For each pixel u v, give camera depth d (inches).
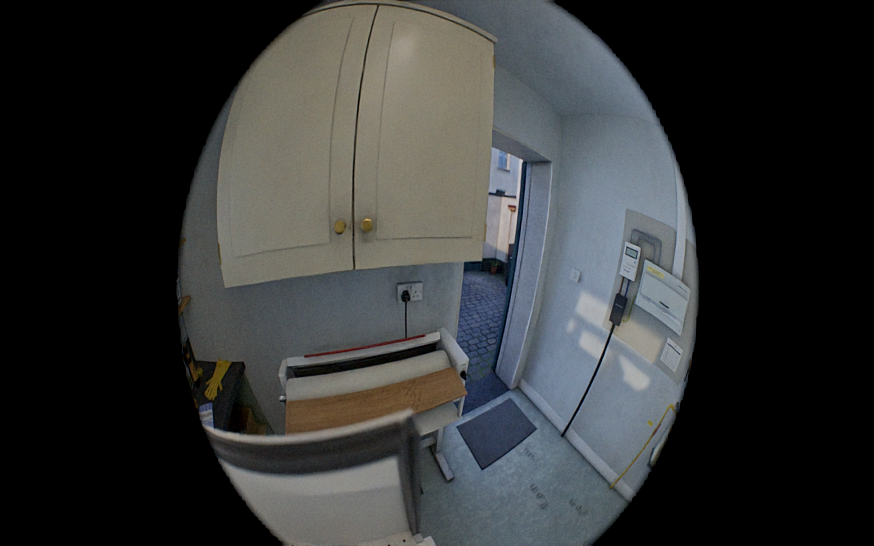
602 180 40.62
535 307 68.12
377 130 18.41
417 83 18.02
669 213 20.84
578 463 44.46
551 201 56.01
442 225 25.53
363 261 22.48
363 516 11.06
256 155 12.55
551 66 26.87
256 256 15.97
